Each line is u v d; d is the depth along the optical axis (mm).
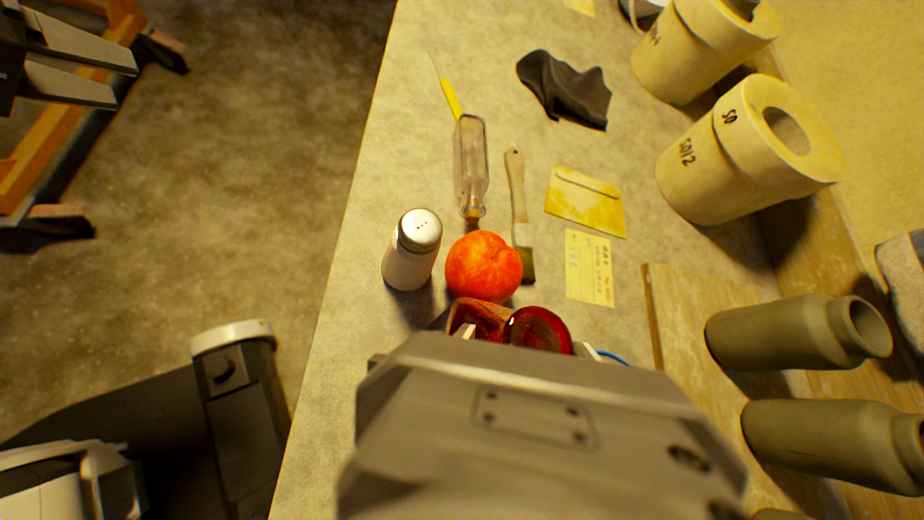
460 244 309
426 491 56
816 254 481
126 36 998
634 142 544
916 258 353
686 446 73
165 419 727
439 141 424
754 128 383
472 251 299
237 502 681
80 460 416
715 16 479
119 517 528
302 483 261
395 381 100
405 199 379
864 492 397
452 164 417
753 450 379
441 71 466
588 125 524
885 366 399
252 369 780
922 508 355
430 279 353
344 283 326
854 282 438
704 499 59
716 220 495
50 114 849
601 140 520
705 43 507
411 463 61
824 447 309
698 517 55
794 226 514
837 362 306
